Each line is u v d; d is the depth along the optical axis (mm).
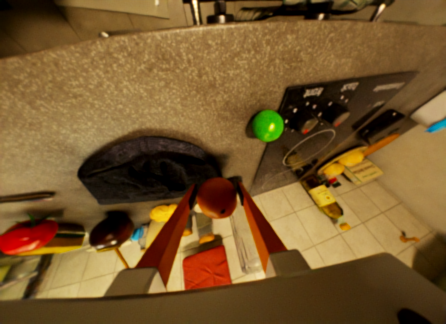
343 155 392
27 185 132
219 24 77
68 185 155
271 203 569
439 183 418
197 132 150
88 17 462
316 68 124
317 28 93
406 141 484
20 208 161
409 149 481
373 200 551
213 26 77
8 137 87
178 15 548
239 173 297
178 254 456
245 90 122
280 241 59
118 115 105
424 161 445
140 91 95
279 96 141
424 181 456
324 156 375
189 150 150
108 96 91
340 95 162
